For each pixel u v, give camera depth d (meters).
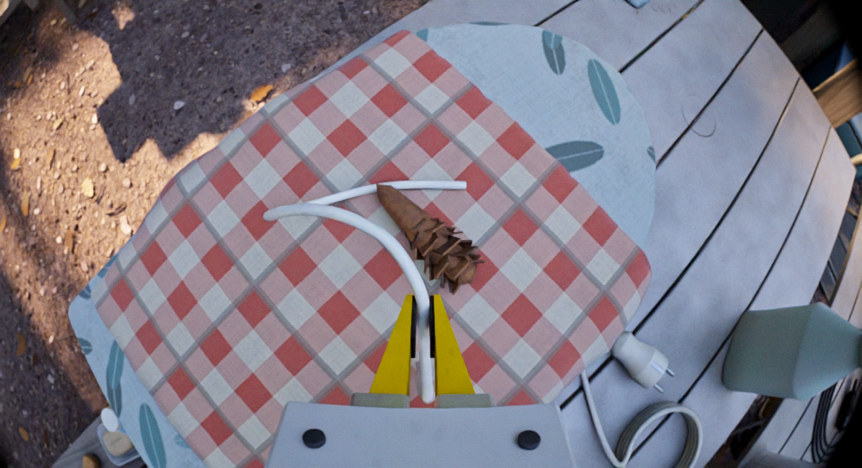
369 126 0.320
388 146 0.319
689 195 0.393
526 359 0.286
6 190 1.167
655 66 0.424
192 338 0.291
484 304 0.295
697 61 0.428
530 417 0.106
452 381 0.143
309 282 0.300
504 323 0.293
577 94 0.330
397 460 0.095
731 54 0.433
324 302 0.296
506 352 0.288
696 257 0.382
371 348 0.290
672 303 0.372
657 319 0.369
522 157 0.315
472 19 0.433
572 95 0.329
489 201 0.311
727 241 0.383
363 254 0.303
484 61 0.335
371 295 0.297
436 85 0.328
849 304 0.380
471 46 0.338
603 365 0.367
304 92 0.325
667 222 0.388
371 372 0.287
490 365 0.287
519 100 0.328
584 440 0.348
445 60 0.332
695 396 0.352
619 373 0.360
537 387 0.281
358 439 0.101
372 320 0.294
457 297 0.297
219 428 0.278
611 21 0.436
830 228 0.384
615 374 0.360
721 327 0.365
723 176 0.398
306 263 0.302
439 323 0.179
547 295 0.296
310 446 0.096
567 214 0.307
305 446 0.097
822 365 0.211
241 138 0.317
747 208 0.390
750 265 0.377
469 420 0.107
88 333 0.292
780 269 0.375
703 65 0.427
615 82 0.333
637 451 0.344
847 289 0.385
